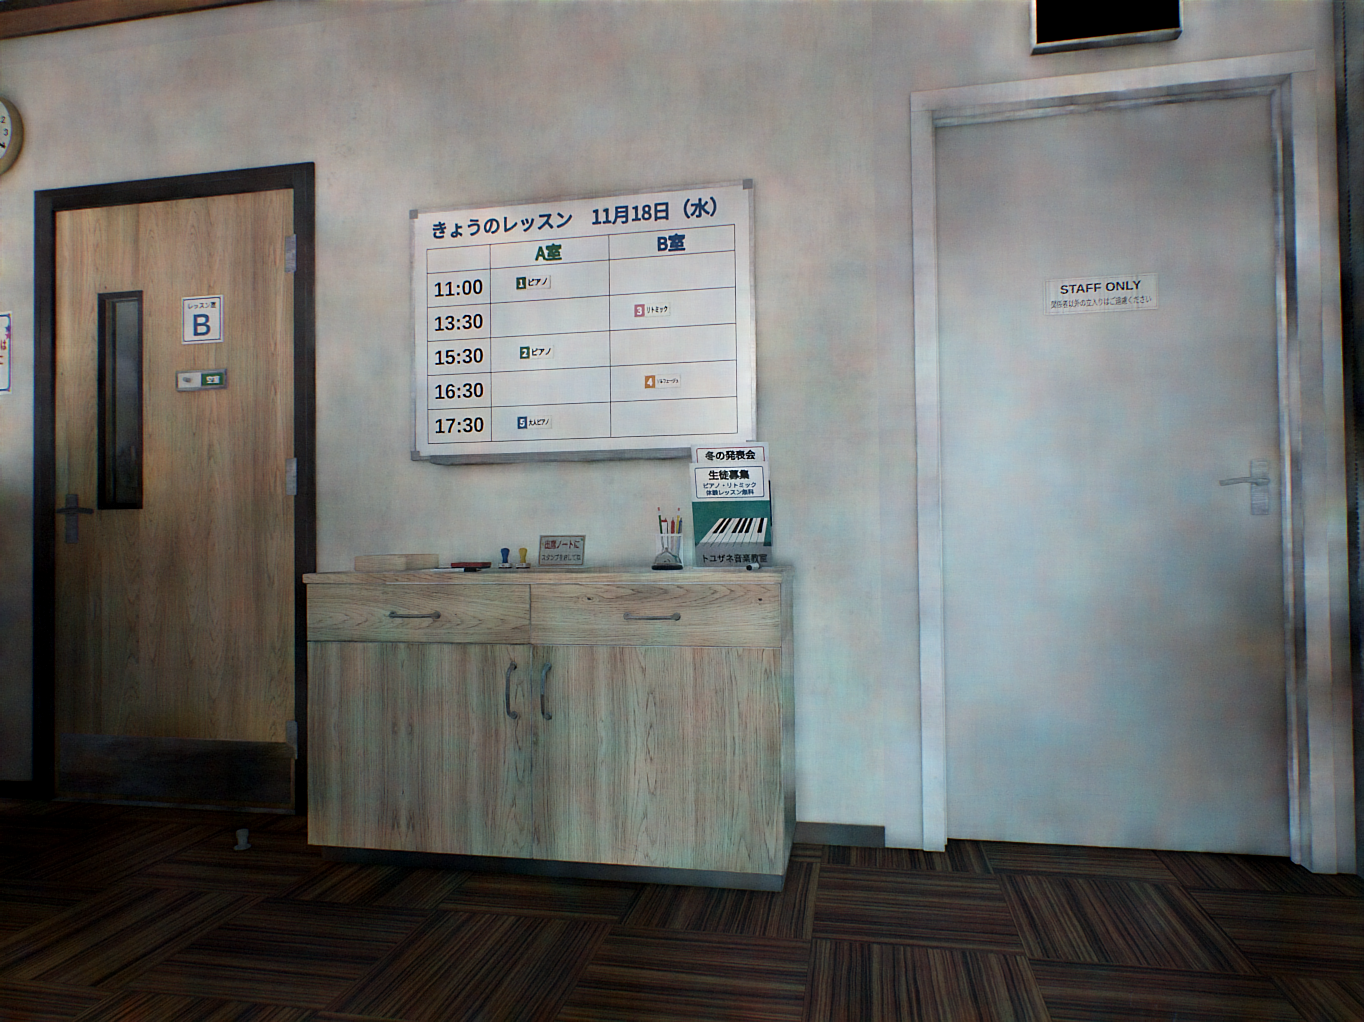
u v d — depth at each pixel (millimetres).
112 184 3012
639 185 2655
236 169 2931
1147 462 2435
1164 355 2431
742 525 2373
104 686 3001
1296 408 2301
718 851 2161
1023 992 1693
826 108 2549
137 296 2999
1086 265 2475
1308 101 2291
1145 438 2437
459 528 2751
